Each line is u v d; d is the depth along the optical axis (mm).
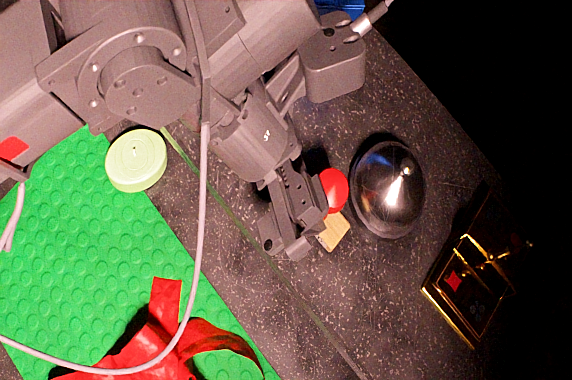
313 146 463
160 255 595
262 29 240
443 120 485
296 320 598
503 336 443
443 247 455
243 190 447
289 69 308
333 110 474
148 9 196
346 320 431
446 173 472
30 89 198
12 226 252
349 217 452
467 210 462
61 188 600
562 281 462
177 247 599
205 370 571
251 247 612
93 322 569
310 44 300
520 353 441
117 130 627
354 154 466
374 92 483
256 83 302
